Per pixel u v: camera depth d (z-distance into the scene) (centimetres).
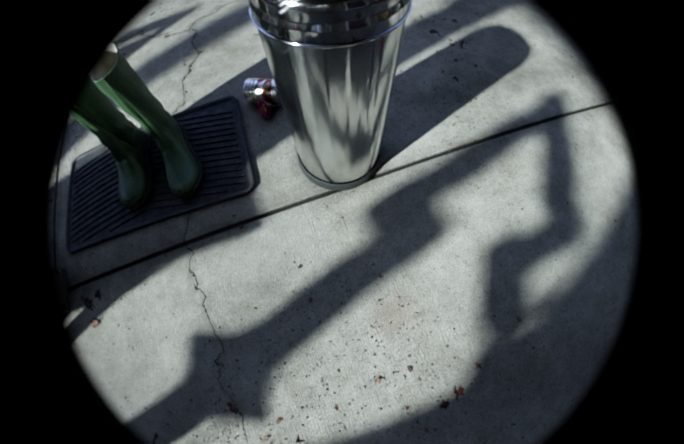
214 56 95.6
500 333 65.3
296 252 72.6
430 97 87.0
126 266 73.5
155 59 97.2
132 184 73.1
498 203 75.6
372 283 69.8
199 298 69.5
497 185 77.3
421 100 86.7
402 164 79.9
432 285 69.3
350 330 66.6
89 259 73.1
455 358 63.9
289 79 41.5
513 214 74.5
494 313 66.8
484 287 68.8
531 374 61.9
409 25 98.2
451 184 77.6
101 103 59.7
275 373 63.9
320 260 71.9
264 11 31.5
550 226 73.2
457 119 84.3
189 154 75.9
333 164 64.7
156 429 59.2
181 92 90.7
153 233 75.1
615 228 72.2
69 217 76.7
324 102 44.2
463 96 87.1
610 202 75.1
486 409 60.0
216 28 100.9
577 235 72.2
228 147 82.3
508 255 71.1
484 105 85.9
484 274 69.8
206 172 79.4
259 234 74.3
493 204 75.5
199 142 83.2
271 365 64.4
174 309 68.7
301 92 43.2
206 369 64.2
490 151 80.7
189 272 71.6
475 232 73.2
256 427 60.0
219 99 87.2
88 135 87.3
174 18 105.7
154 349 65.5
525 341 64.4
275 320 67.6
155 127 66.1
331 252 72.4
